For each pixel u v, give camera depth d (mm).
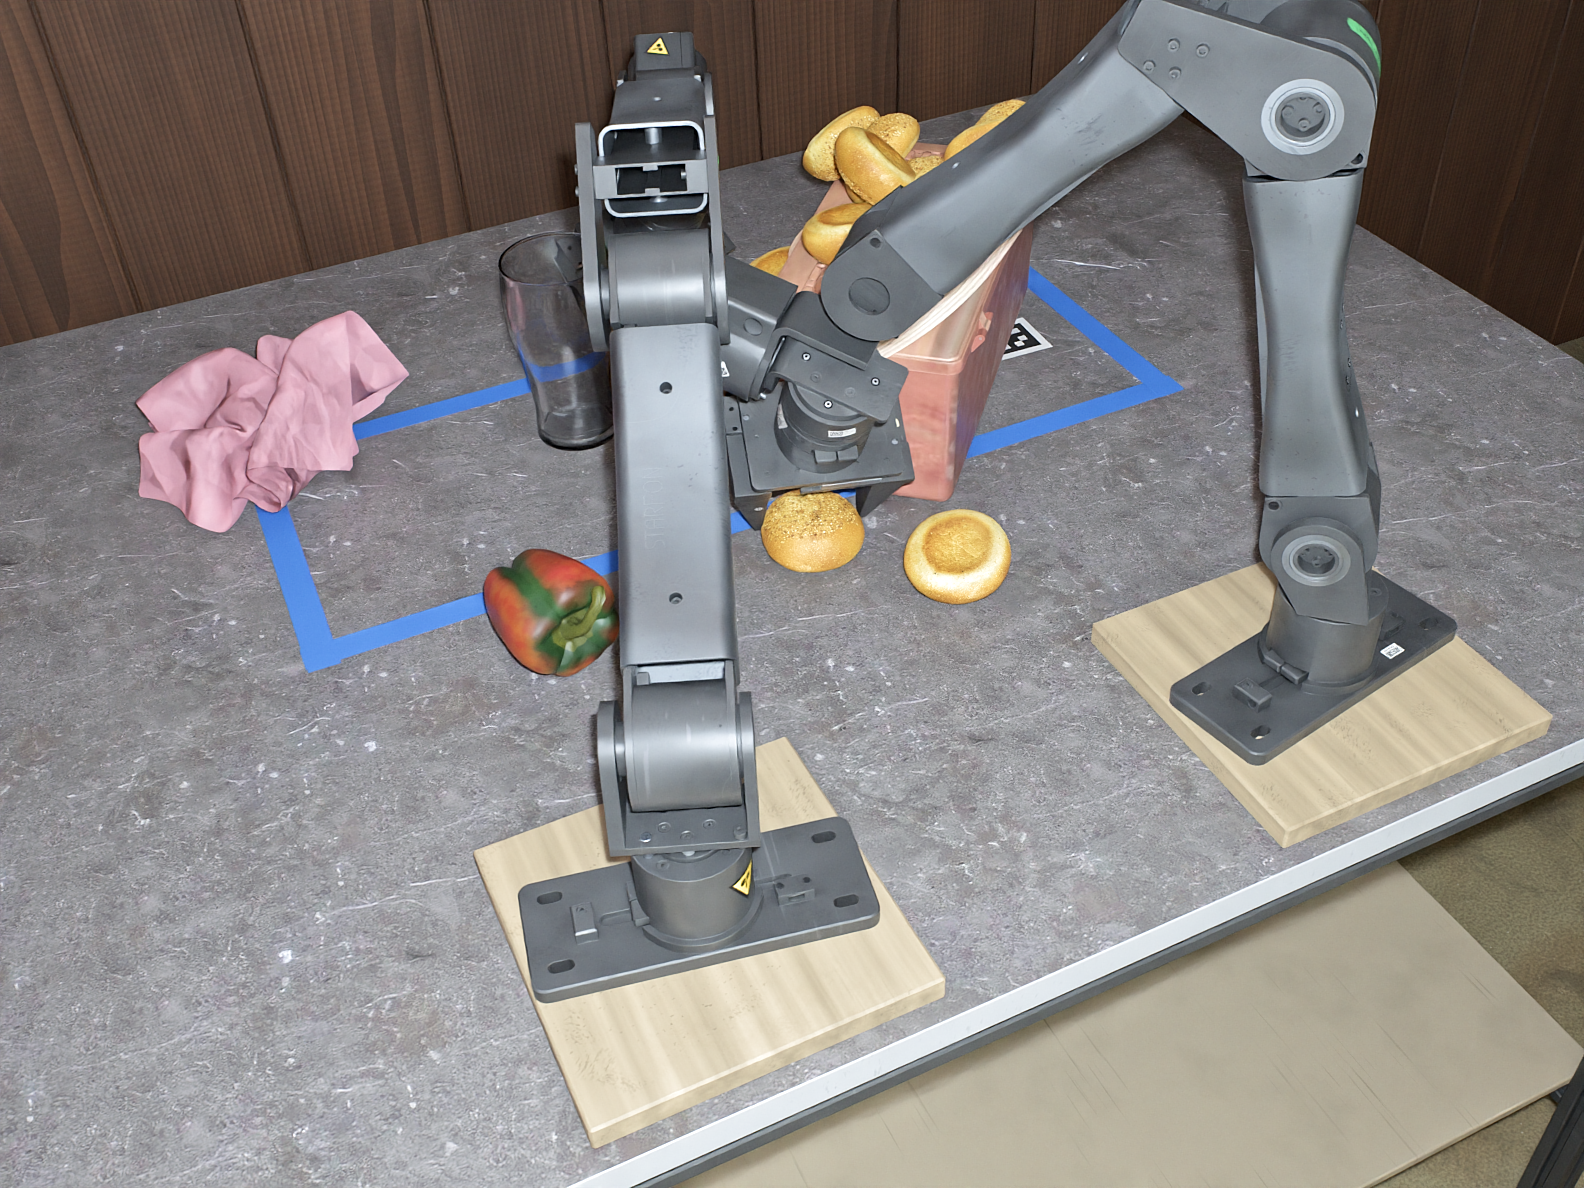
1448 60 2320
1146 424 1232
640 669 848
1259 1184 1418
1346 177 763
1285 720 947
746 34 1836
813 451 999
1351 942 1611
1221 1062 1512
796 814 919
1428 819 937
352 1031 839
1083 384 1277
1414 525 1125
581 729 1003
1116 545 1121
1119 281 1399
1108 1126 1466
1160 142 1604
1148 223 1477
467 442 1249
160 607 1111
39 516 1197
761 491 1032
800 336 924
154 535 1174
